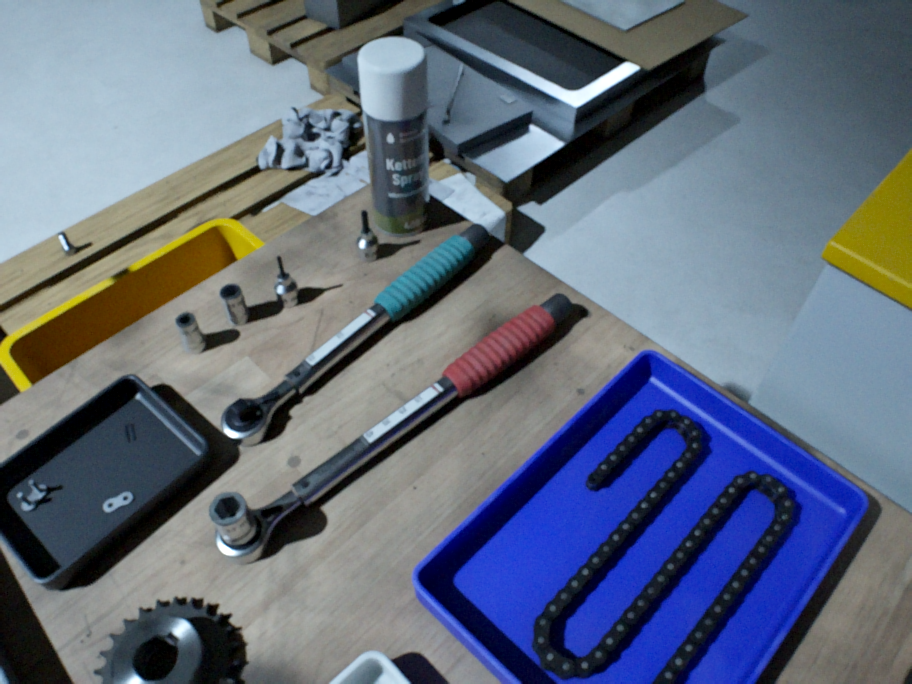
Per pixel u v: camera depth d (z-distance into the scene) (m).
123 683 0.464
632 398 0.652
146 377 0.660
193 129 2.427
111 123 2.445
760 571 0.549
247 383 0.658
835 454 0.654
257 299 0.724
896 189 0.575
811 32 2.977
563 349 0.691
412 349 0.688
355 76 2.375
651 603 0.528
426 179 0.751
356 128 2.150
